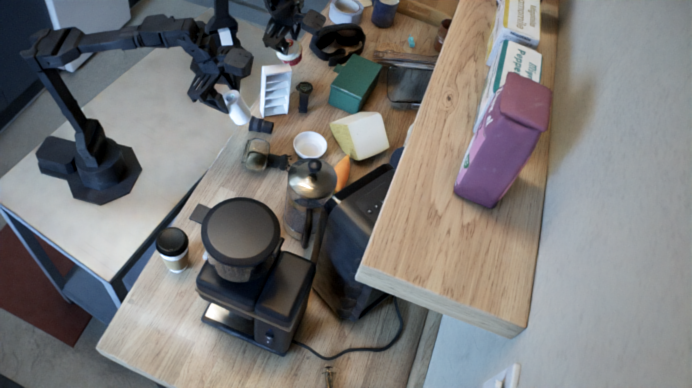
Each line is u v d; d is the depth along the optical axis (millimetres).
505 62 664
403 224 577
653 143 393
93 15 2388
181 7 2921
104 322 1653
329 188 986
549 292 509
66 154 1244
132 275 1655
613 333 351
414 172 624
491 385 541
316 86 1400
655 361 287
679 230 314
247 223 742
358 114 1295
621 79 511
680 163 341
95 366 1691
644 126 421
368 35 1579
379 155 1294
